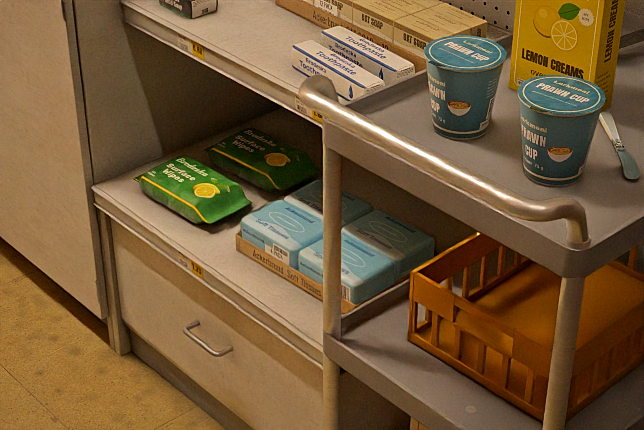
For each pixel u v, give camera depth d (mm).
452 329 1765
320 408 1991
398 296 1833
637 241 1374
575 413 1618
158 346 2366
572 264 1314
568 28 1558
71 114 2218
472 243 1760
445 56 1507
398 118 1595
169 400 2385
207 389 2288
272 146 2300
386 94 1626
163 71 2294
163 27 2090
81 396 2395
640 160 1504
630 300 1822
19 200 2546
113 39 2187
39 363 2479
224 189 2176
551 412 1429
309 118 1868
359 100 1595
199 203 2143
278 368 2047
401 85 1639
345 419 1953
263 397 2123
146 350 2453
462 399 1648
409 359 1718
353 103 1589
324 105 1443
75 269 2457
